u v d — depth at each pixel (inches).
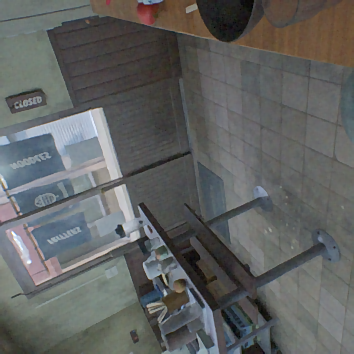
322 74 66.29
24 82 101.66
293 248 98.07
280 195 94.10
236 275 77.56
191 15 30.55
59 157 123.95
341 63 18.43
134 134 127.94
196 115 124.38
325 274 89.04
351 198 71.18
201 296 65.07
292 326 117.05
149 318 148.97
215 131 115.22
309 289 98.62
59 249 141.03
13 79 100.13
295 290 106.03
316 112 71.03
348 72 61.14
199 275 161.02
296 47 20.81
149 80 118.46
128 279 154.53
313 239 87.39
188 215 94.26
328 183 75.47
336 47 18.37
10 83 100.22
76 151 120.94
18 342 141.65
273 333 134.12
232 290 76.52
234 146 107.15
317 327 102.81
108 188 130.37
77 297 145.54
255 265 125.70
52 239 137.12
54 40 99.86
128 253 147.92
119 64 111.68
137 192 137.76
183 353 125.53
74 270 139.74
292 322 115.94
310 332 107.54
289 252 100.85
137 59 113.56
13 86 100.87
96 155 124.97
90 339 150.97
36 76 102.37
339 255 80.90
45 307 140.22
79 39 103.27
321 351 105.92
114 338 149.42
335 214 77.18
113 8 49.57
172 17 33.98
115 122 122.05
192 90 119.91
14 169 118.47
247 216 116.85
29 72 101.14
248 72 86.89
